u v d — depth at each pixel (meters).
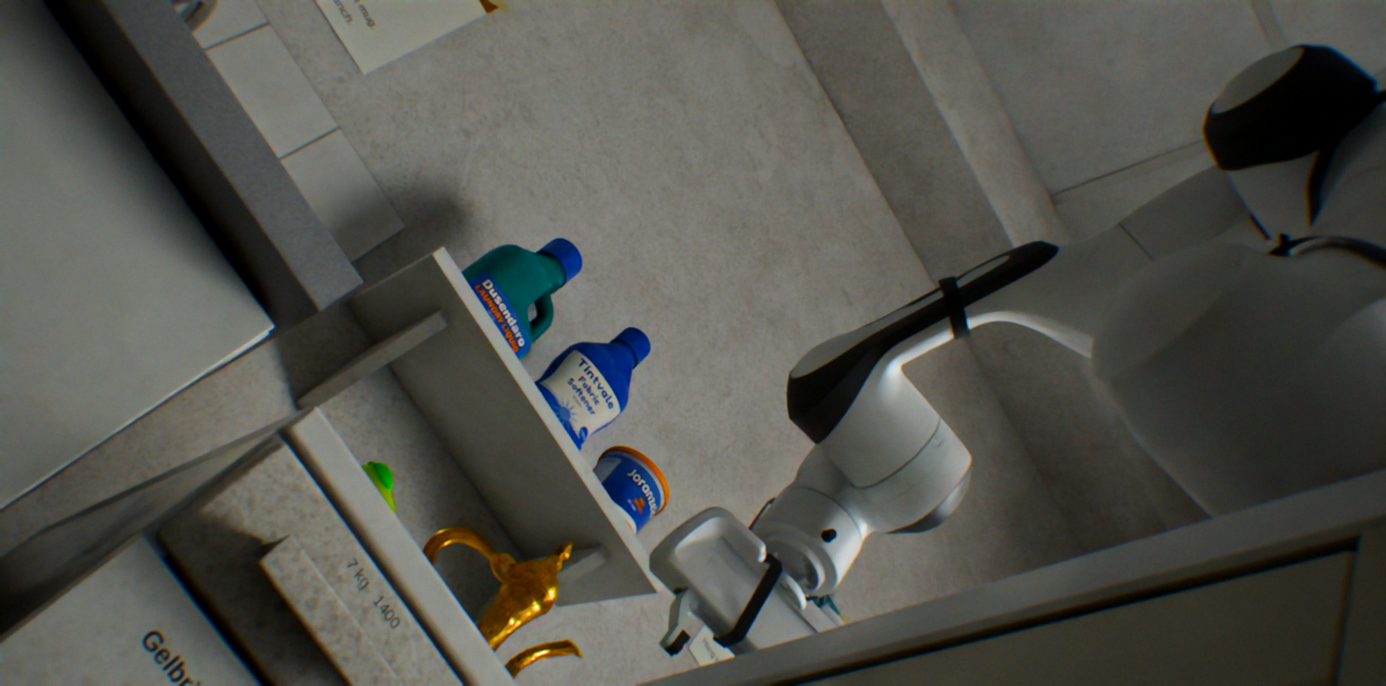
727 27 2.066
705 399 1.774
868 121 2.215
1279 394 0.503
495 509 1.436
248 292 0.676
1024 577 0.246
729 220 1.928
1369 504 0.187
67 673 0.549
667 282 1.783
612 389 1.462
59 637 0.550
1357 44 1.917
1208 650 0.187
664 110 1.885
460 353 1.306
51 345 0.594
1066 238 2.353
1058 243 2.321
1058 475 2.404
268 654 0.611
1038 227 2.277
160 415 1.196
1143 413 0.540
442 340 1.312
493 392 1.310
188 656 0.589
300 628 0.627
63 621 0.553
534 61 1.707
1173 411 0.526
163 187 0.657
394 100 1.510
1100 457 2.324
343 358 1.360
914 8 2.154
